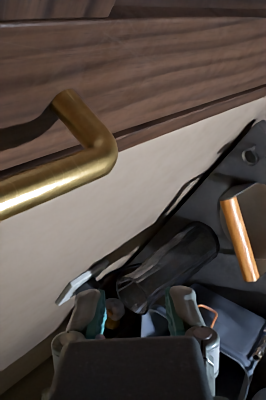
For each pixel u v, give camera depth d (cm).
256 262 63.4
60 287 59.3
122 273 91.5
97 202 37.5
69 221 36.2
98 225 44.9
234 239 56.7
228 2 26.0
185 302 16.0
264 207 60.0
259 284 66.1
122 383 7.2
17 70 15.9
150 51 22.0
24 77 16.5
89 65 19.1
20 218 27.8
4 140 19.2
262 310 67.6
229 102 40.9
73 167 16.4
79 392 7.0
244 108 48.3
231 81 36.6
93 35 17.4
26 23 14.3
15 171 22.2
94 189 33.9
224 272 70.4
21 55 15.4
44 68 17.0
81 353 8.1
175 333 14.4
